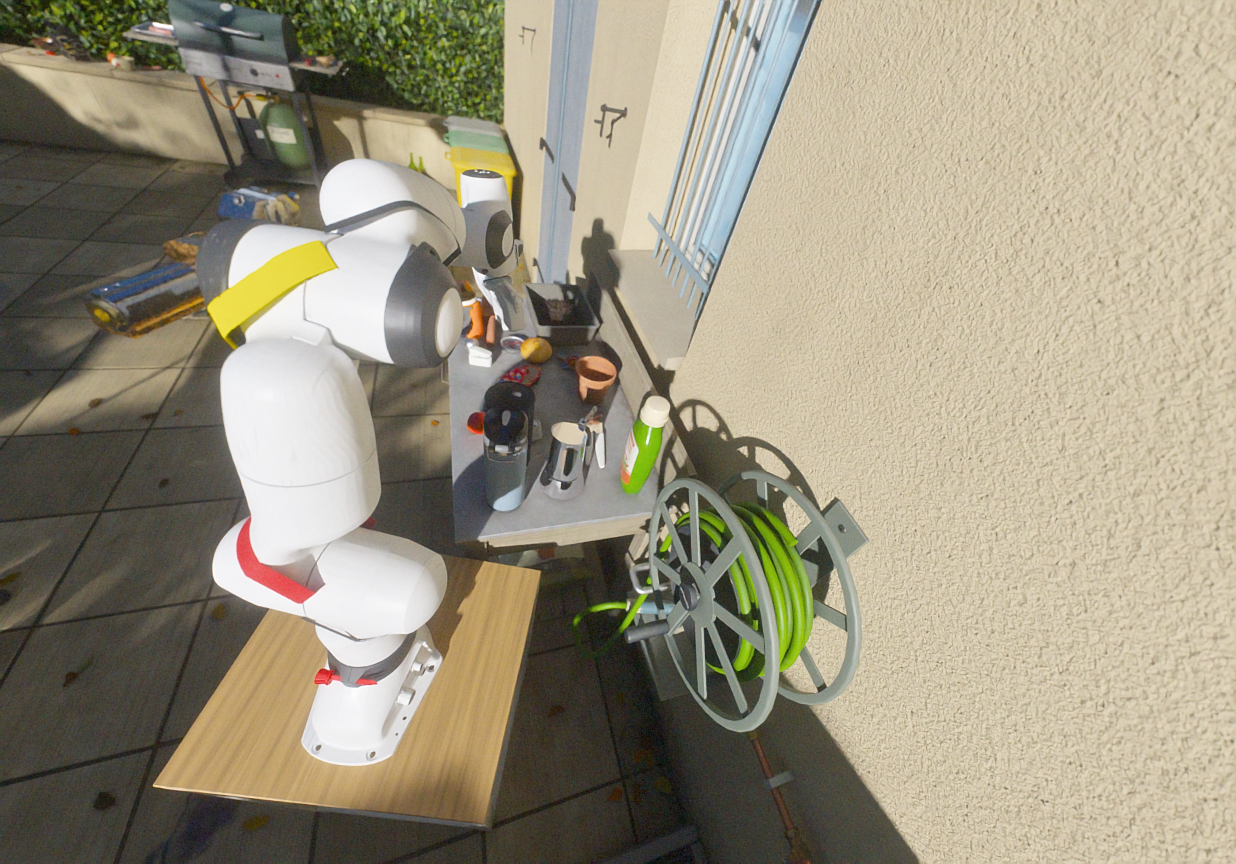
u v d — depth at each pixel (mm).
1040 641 426
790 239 706
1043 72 394
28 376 1844
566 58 1878
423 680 727
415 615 482
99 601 1347
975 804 494
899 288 537
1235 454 309
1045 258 402
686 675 729
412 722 693
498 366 1229
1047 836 431
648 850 1124
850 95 583
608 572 1756
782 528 637
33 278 2245
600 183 1588
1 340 1941
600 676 1487
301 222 2538
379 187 396
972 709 490
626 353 1219
